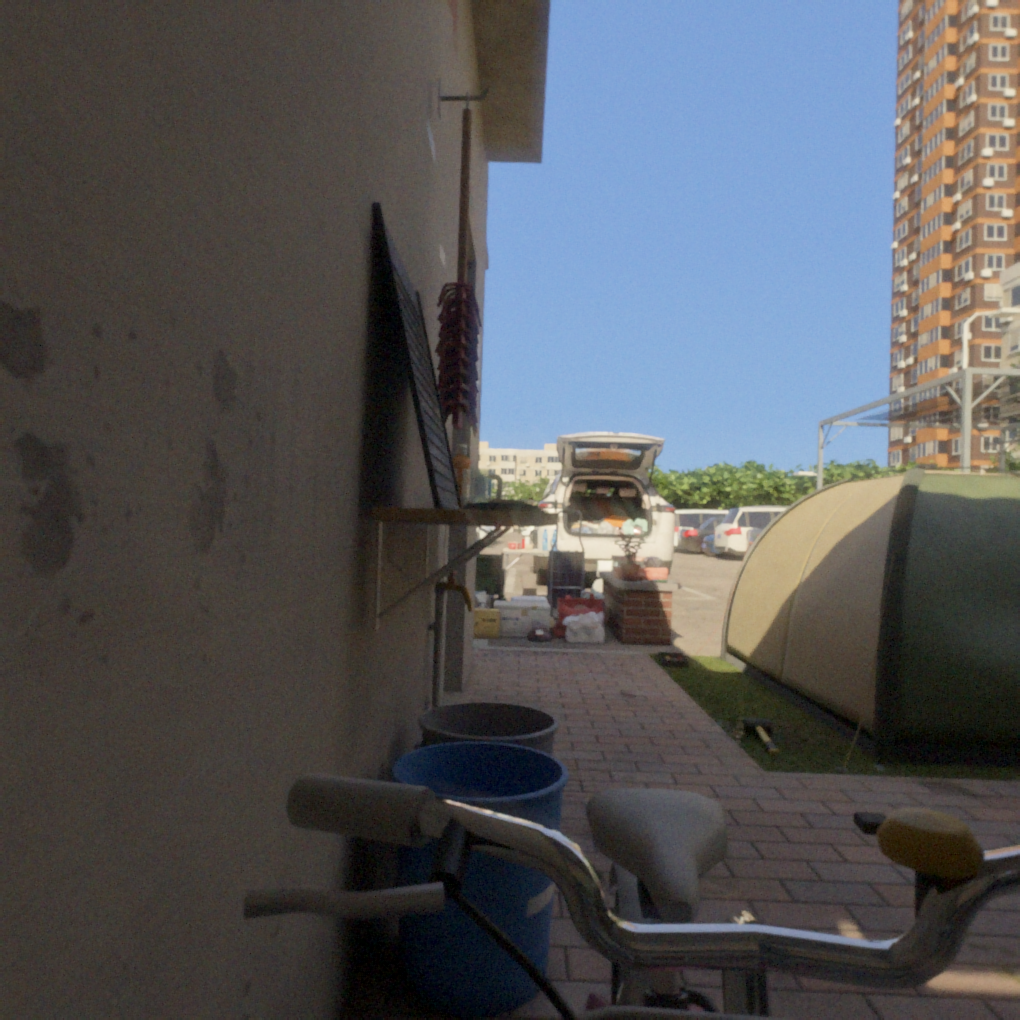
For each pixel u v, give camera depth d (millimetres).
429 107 1734
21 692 372
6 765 362
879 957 308
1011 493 3023
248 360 660
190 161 536
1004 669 2522
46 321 382
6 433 355
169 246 509
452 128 2231
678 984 616
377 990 1196
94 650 435
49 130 379
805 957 314
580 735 2727
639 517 10147
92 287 421
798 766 2439
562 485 9680
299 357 807
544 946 1213
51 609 393
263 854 742
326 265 902
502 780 1407
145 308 480
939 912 303
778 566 3834
